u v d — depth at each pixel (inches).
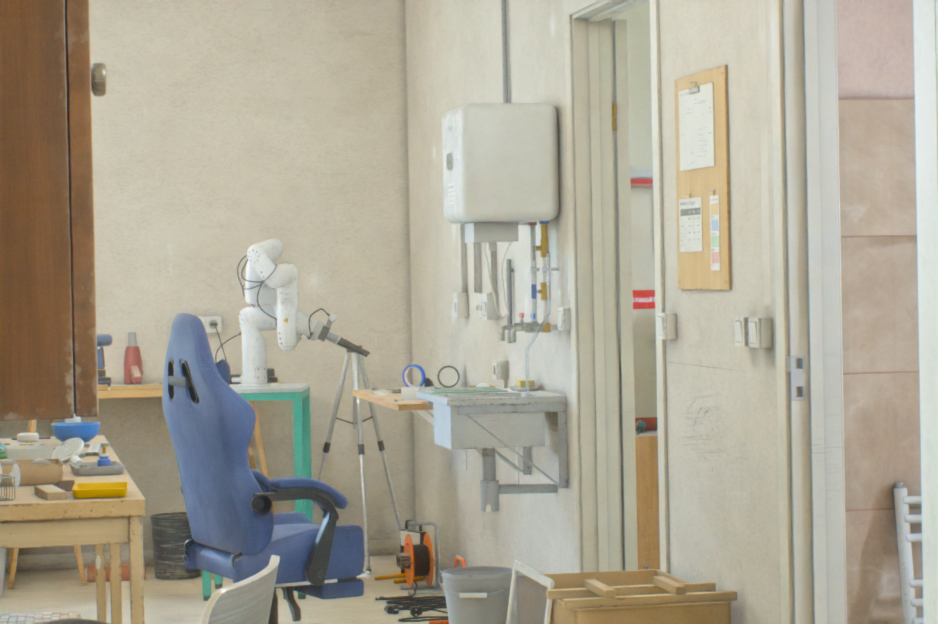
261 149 400.54
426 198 388.70
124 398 396.50
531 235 303.36
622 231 288.64
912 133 220.06
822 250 210.77
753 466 221.58
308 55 401.92
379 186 404.66
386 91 404.68
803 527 210.76
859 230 219.15
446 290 373.05
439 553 384.47
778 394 212.60
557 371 299.34
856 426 219.34
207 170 398.76
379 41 404.32
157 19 396.76
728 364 228.50
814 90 209.93
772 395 215.61
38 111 70.78
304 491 280.14
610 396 288.42
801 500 210.69
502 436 293.57
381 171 404.69
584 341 287.67
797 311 210.38
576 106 287.08
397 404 318.01
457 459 367.21
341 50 403.04
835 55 211.27
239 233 399.98
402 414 405.98
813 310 210.18
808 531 210.86
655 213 251.22
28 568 393.71
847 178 218.84
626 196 288.62
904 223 220.02
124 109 395.86
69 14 70.97
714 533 234.32
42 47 70.78
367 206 404.29
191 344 283.59
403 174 405.46
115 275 395.93
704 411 236.72
